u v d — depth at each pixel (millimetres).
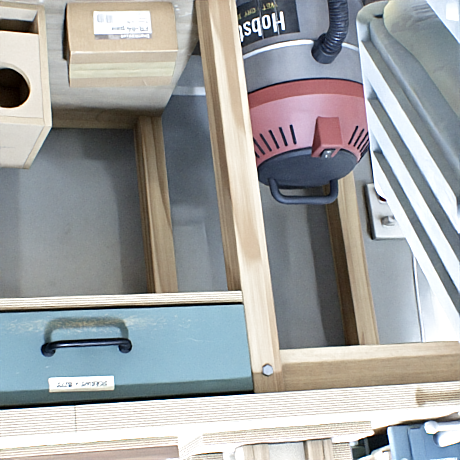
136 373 1359
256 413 1359
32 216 2035
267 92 1738
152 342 1379
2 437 1260
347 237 2109
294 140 1752
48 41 1749
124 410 1312
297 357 1451
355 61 1791
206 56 1601
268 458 1433
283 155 1769
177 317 1400
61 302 1373
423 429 1523
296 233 2183
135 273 2055
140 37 1638
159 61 1670
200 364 1388
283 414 1369
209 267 2103
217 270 2106
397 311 2190
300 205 2208
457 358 1521
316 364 1456
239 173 1507
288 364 1444
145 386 1357
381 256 2222
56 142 2100
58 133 2107
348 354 1474
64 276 2013
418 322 2195
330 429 1458
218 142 1547
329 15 1672
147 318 1388
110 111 2031
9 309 1351
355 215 2131
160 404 1327
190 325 1402
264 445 1438
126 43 1632
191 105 2213
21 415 1275
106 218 2076
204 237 2122
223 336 1410
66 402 1325
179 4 1683
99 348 1357
